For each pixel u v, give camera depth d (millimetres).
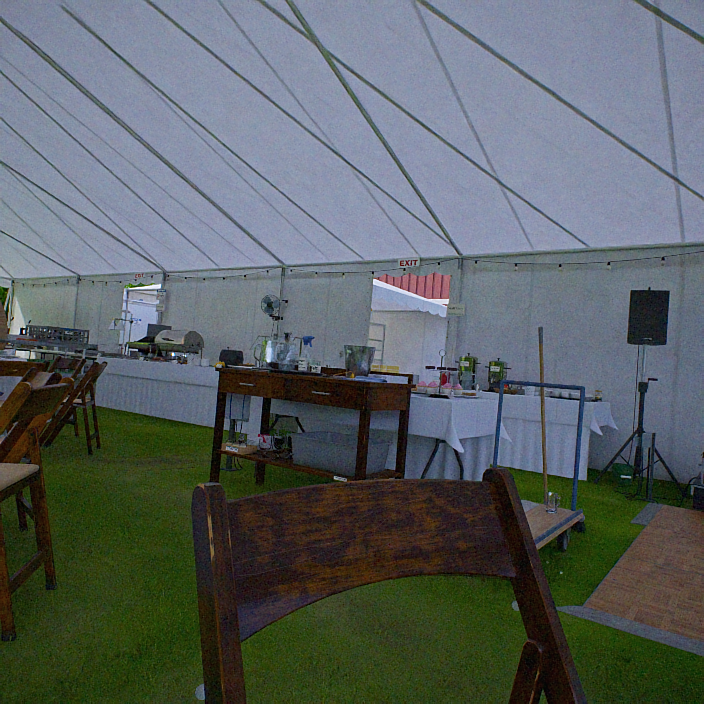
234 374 3631
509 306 6792
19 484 1890
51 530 2701
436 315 10808
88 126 6809
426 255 7456
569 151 5034
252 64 5124
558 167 5250
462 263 7180
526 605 726
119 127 6670
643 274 5982
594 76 4267
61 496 3360
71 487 3607
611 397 6066
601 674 1803
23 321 13808
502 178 5595
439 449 4191
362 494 680
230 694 464
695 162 4776
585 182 5341
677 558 3099
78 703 1447
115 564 2340
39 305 13418
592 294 6259
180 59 5322
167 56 5331
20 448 2102
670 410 5743
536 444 5631
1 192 9406
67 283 12738
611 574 2737
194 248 9325
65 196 8839
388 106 5111
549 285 6535
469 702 1585
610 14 3791
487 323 6938
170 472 4283
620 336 6058
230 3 4566
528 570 728
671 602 2442
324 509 639
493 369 6387
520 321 6696
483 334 6958
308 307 8617
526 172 5423
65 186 8530
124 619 1907
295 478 4398
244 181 6960
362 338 8001
